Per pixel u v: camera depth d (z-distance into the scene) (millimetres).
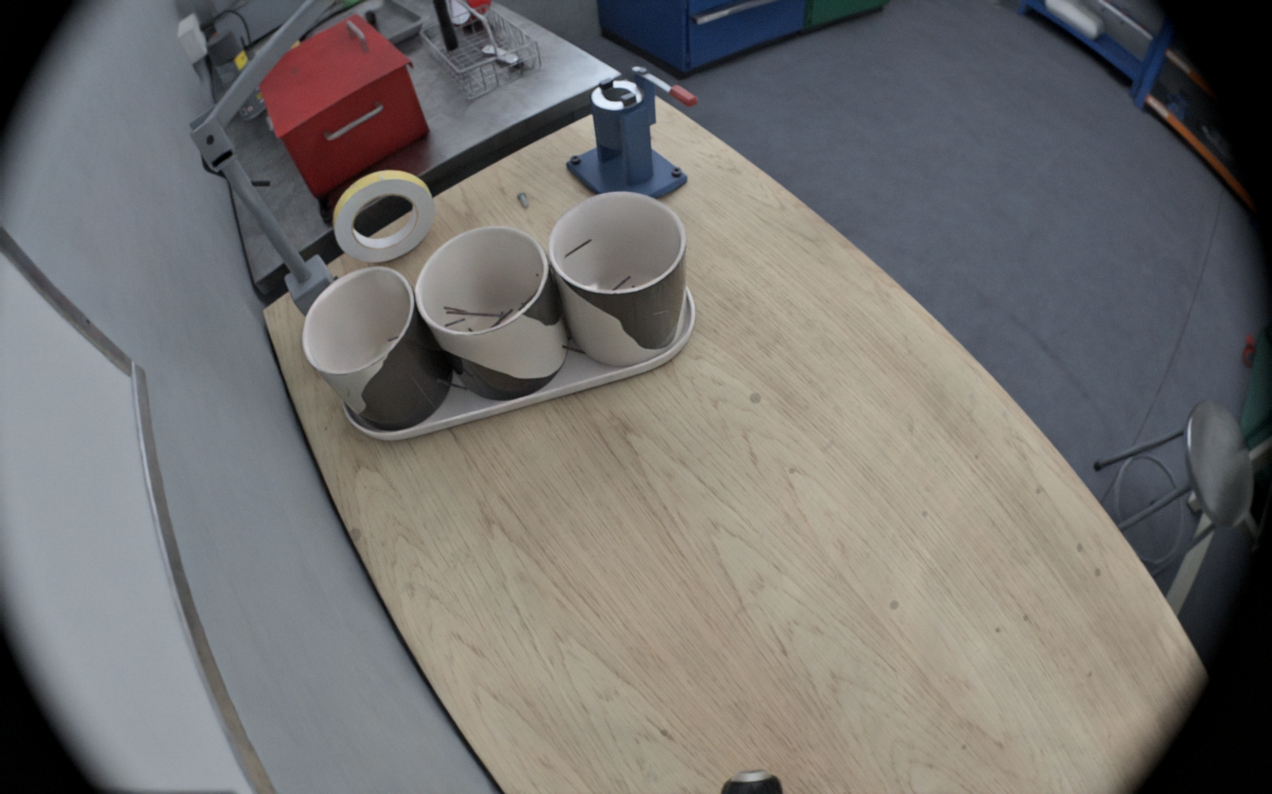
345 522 536
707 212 683
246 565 312
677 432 555
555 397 576
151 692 140
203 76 1040
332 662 339
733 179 707
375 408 523
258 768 166
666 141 751
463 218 713
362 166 778
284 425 563
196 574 248
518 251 549
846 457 527
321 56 757
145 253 381
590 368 589
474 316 617
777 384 569
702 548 501
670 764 412
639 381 583
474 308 610
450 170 794
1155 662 366
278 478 461
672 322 551
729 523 509
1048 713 377
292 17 371
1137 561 426
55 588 119
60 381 178
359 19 810
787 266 636
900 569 471
